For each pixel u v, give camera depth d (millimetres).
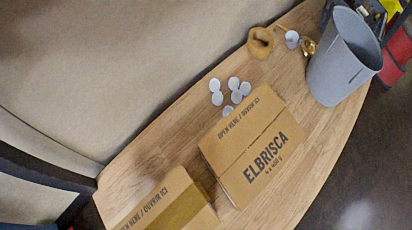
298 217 498
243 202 426
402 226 589
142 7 335
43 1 160
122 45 362
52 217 491
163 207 338
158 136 580
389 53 767
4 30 117
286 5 834
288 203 514
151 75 509
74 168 469
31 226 340
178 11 418
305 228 659
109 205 500
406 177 694
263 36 694
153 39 423
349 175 728
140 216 329
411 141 779
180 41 504
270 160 460
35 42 185
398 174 707
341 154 764
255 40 717
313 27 769
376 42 419
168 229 324
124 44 364
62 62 259
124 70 415
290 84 652
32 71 206
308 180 536
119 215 492
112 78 399
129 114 545
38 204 384
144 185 528
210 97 627
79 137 418
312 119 607
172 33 458
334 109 623
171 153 563
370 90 901
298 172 546
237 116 499
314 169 548
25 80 199
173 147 570
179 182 355
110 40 327
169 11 398
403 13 494
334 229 646
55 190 436
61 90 291
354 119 610
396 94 909
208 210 338
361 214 656
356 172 731
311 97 637
